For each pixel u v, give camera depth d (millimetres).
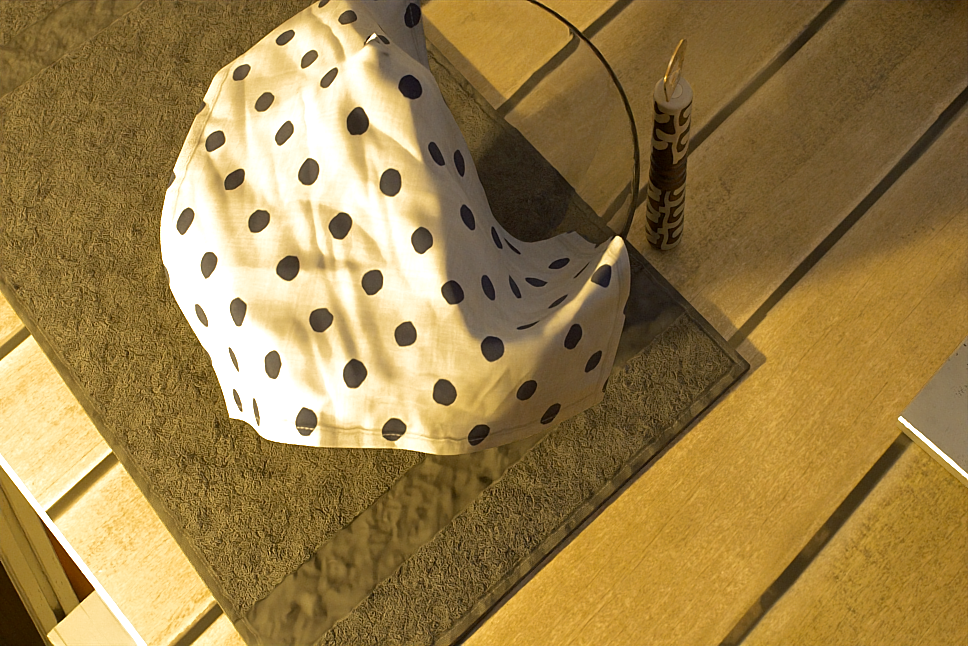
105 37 1141
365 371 800
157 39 1137
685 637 880
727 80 1095
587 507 921
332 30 891
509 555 907
